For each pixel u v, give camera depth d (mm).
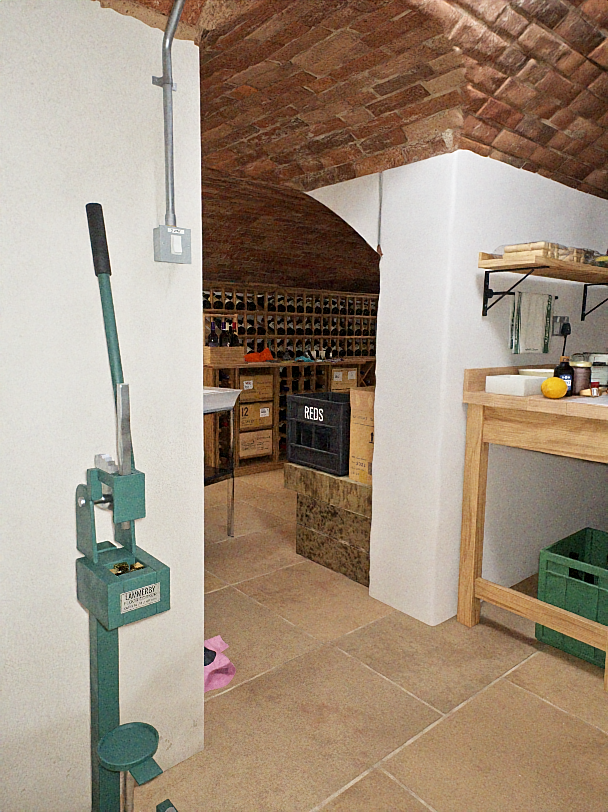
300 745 1569
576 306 2674
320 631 2150
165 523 1394
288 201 3623
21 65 1093
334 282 5413
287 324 5091
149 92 1254
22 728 1231
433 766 1507
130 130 1236
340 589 2498
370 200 2274
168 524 1400
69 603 1263
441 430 2107
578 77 1924
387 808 1375
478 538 2169
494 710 1731
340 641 2085
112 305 1123
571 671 1940
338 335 5326
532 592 2514
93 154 1192
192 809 1364
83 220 1192
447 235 2021
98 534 1287
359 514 2527
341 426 2588
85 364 1226
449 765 1512
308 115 2103
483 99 1834
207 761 1509
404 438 2230
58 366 1191
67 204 1169
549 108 2012
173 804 1377
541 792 1437
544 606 1983
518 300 2181
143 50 1237
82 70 1163
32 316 1149
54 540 1226
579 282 2662
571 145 2242
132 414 1307
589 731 1657
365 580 2526
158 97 1268
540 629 2097
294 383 4820
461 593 2217
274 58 1710
